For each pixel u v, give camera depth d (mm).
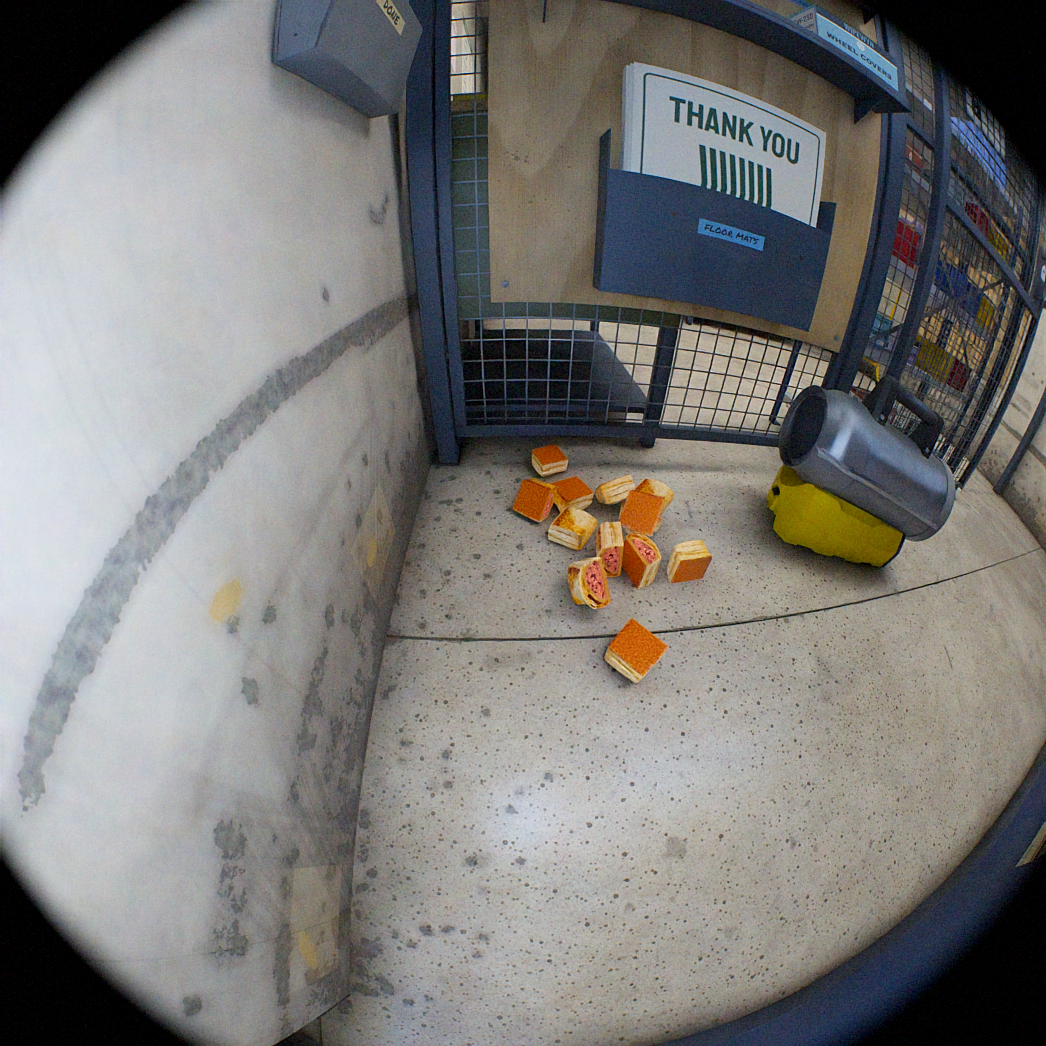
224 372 208
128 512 130
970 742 288
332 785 329
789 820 333
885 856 222
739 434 902
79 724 71
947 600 570
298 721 295
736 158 374
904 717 395
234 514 236
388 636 594
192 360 171
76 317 68
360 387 483
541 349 1360
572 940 253
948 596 579
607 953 234
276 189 197
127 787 86
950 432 820
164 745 128
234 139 118
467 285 715
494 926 270
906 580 640
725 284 548
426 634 598
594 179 477
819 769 380
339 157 274
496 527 788
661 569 703
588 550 741
